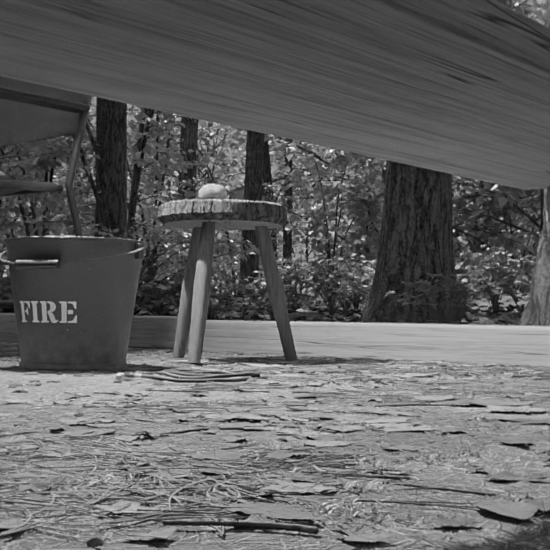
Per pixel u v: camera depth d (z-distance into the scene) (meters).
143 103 0.914
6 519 0.584
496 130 1.029
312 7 0.620
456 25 0.673
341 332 2.767
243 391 1.557
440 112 0.940
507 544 0.537
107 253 2.046
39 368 2.050
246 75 0.801
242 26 0.663
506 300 10.596
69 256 2.021
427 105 0.909
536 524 0.599
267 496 0.664
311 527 0.567
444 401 1.389
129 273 2.097
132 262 2.101
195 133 24.377
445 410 1.279
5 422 1.095
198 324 2.303
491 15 0.711
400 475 0.757
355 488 0.713
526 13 29.345
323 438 0.981
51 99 2.538
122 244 2.067
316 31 0.673
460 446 0.932
